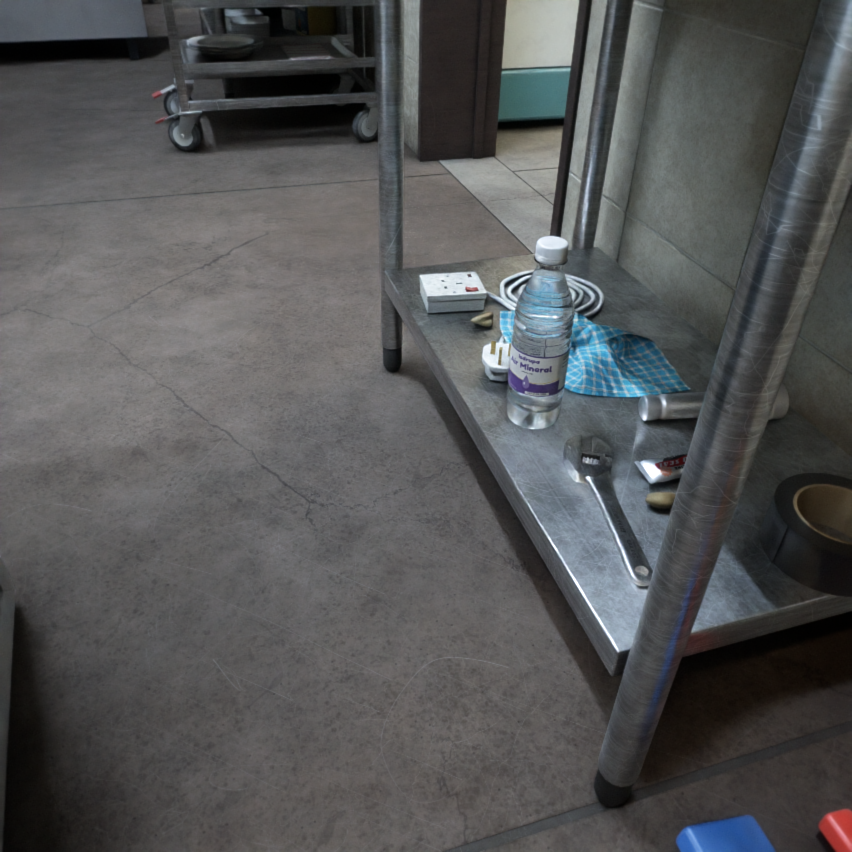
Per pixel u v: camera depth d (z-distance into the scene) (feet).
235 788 2.358
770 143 3.025
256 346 4.534
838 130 1.104
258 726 2.530
